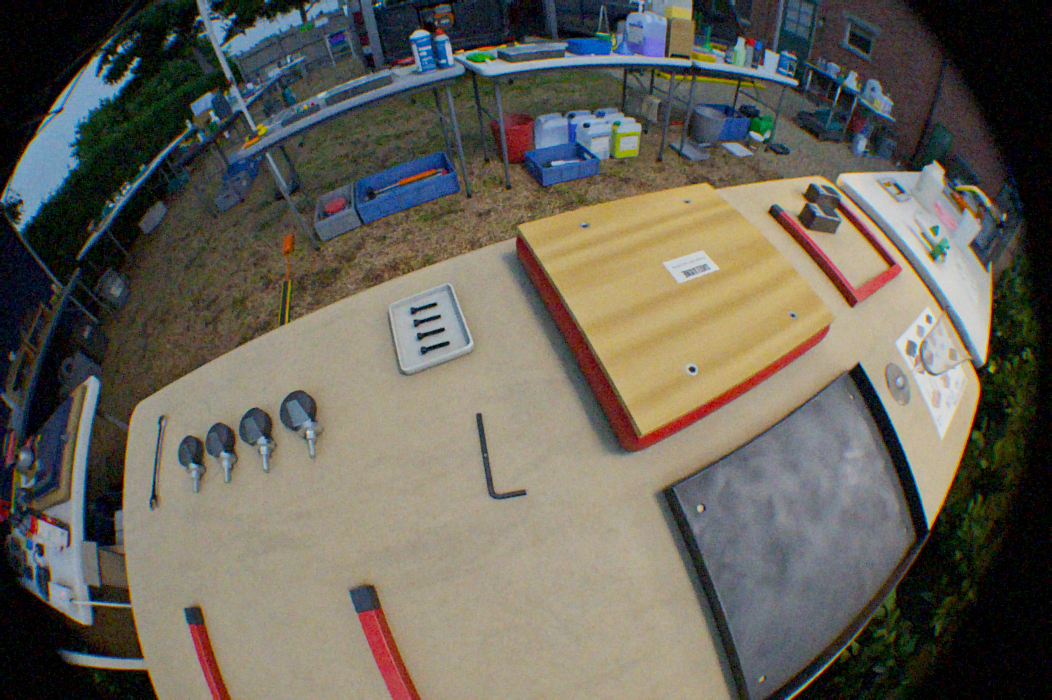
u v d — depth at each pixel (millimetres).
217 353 1461
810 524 247
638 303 352
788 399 330
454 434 362
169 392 437
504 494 319
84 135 8244
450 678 226
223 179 2430
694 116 1904
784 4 2523
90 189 1825
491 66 1160
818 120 2251
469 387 389
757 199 533
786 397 332
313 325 466
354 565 293
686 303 346
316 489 339
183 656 196
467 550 297
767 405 332
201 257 2016
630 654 223
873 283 378
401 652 242
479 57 1212
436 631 254
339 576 286
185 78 14530
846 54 2122
